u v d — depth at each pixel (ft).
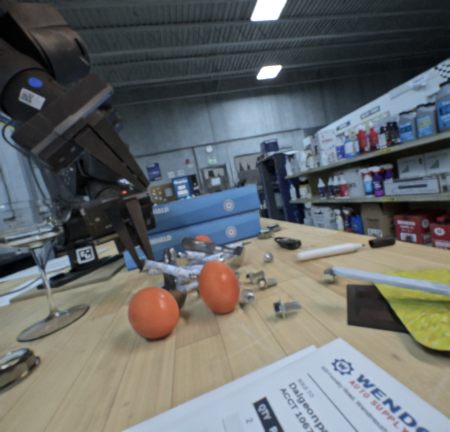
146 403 0.425
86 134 0.638
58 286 1.356
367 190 6.295
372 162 7.330
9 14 0.630
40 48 0.685
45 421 0.435
